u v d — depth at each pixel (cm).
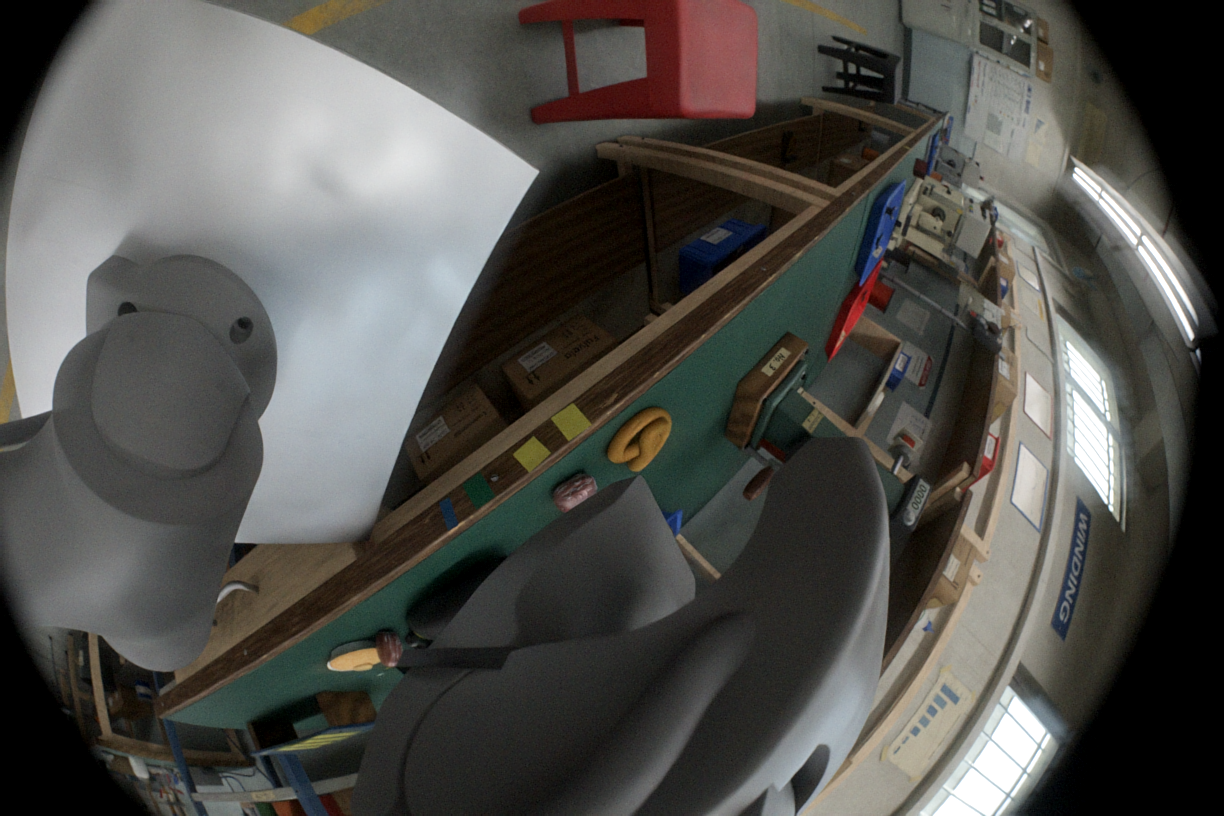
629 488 11.3
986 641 34.8
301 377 15.8
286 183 10.5
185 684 12.1
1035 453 57.6
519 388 94.4
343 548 26.2
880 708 40.7
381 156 12.7
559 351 100.2
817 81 130.9
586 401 28.9
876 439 88.3
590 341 100.6
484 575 26.2
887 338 95.1
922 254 127.6
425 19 45.3
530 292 94.2
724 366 38.4
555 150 85.5
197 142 6.4
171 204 6.8
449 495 25.8
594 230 95.0
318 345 15.6
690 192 108.8
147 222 6.2
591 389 29.6
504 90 67.1
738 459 81.4
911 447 37.2
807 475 6.6
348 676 28.1
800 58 112.7
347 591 21.4
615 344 100.0
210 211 8.5
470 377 97.9
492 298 87.8
